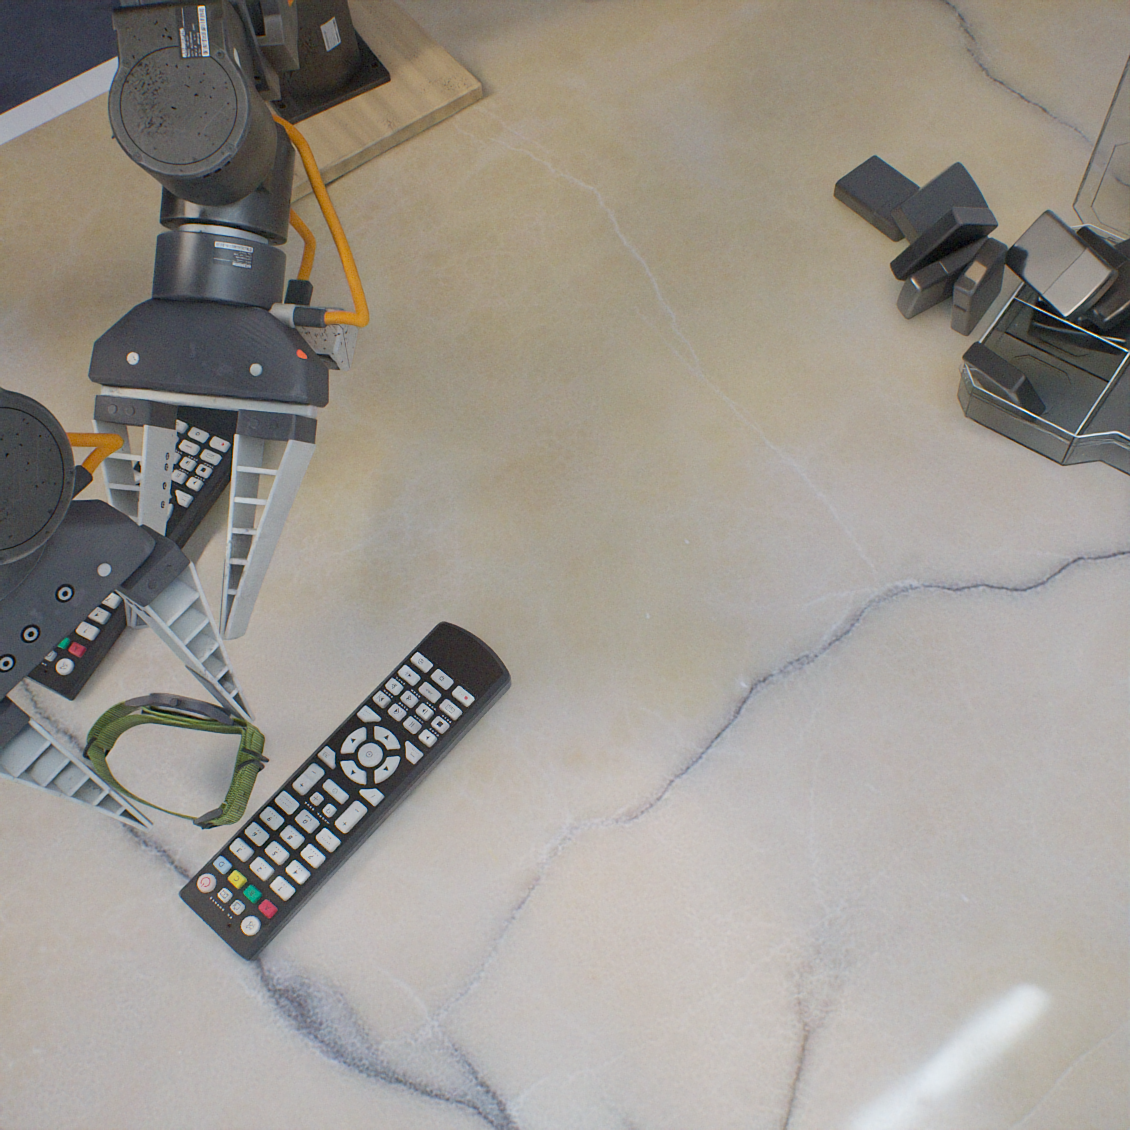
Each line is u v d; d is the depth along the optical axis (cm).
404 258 88.4
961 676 72.8
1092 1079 63.0
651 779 70.9
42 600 55.8
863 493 78.4
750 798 70.2
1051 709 71.7
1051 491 77.9
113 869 70.0
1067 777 69.9
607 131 92.9
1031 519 77.1
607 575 76.7
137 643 76.1
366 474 80.7
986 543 76.5
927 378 82.0
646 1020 65.2
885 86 93.6
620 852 69.2
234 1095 64.5
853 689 72.7
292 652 75.4
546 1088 64.0
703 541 77.4
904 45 95.4
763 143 91.7
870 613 74.8
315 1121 63.8
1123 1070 63.1
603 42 97.0
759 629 74.7
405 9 99.6
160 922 68.6
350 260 64.8
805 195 89.3
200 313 64.0
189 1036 65.9
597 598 76.0
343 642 75.5
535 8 99.0
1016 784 69.8
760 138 91.9
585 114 93.7
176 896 69.2
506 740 72.3
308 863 68.0
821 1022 64.8
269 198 63.8
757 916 67.3
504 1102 63.8
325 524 79.2
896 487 78.5
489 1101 63.8
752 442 80.4
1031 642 73.5
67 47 222.4
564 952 66.9
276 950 67.6
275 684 74.5
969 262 78.6
